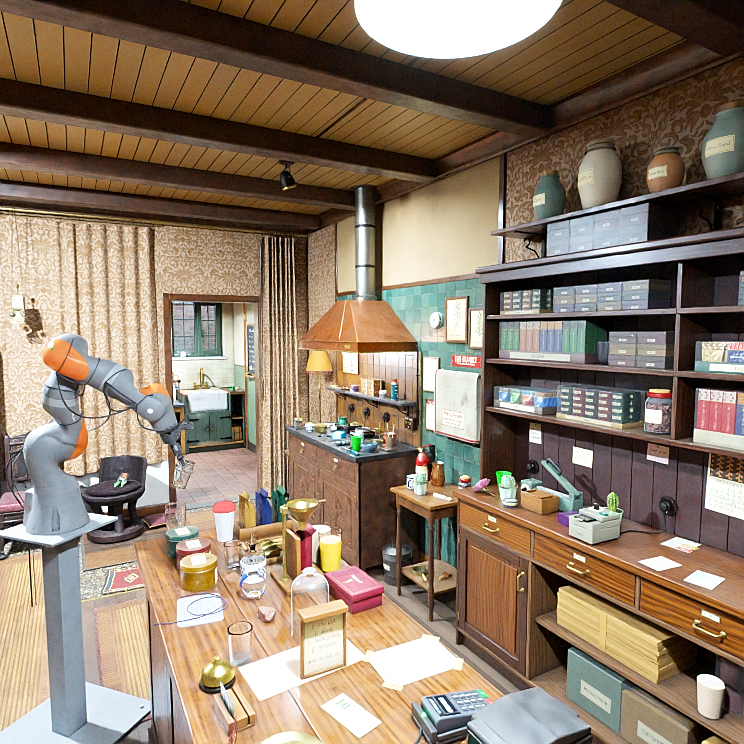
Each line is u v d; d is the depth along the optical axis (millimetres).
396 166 3480
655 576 1942
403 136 3194
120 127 2714
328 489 4254
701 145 2171
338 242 5139
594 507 2313
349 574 1762
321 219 5342
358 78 2224
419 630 1543
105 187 4302
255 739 1128
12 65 2323
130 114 2701
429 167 3606
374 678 1329
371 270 4338
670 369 2124
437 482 3604
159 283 5095
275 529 2284
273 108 2785
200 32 1909
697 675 2113
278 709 1219
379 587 1673
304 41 2100
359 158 3346
